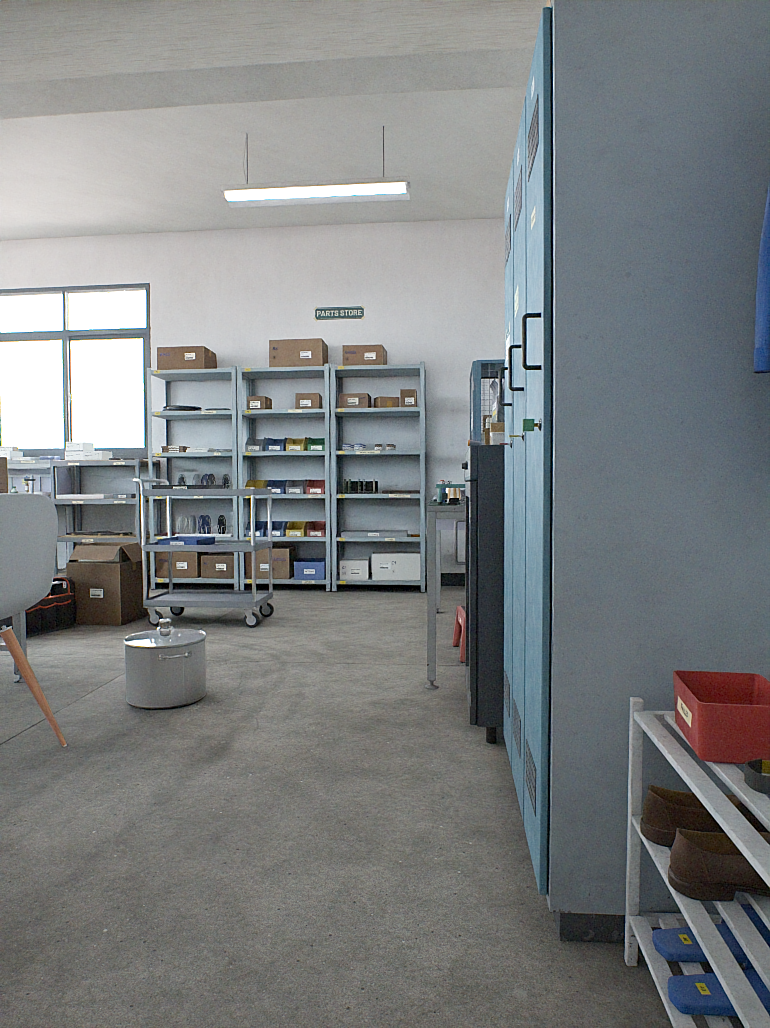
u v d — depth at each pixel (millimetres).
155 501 6166
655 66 1208
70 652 3606
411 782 2009
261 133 4386
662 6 1202
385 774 2066
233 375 5654
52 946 1279
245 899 1434
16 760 2168
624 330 1233
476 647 2272
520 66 3047
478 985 1179
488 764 2136
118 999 1145
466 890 1464
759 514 1225
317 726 2485
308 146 4563
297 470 6075
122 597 4317
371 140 4488
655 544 1244
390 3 2958
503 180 5090
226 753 2233
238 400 5659
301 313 6012
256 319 6051
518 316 1701
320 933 1323
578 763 1273
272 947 1281
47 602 4086
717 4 1193
